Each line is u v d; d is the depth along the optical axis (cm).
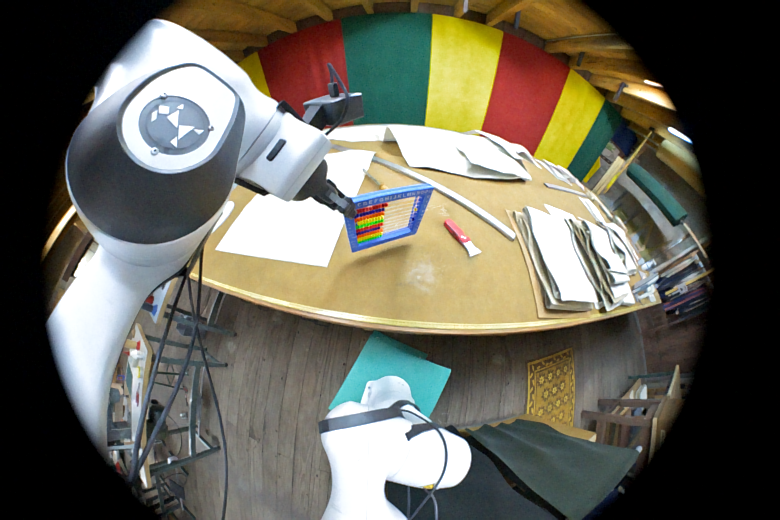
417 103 171.4
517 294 39.3
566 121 85.6
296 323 116.5
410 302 41.0
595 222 60.9
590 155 97.8
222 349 99.8
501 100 122.3
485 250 48.3
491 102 133.2
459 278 43.7
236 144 5.1
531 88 78.3
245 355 99.7
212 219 5.3
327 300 42.3
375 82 146.9
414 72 124.4
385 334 110.9
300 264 48.8
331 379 94.5
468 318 37.5
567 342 82.2
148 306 32.4
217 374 85.8
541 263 42.5
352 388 44.8
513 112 130.4
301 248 52.0
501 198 64.7
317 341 109.2
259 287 45.0
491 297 39.8
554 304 31.3
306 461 55.7
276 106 7.6
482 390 81.6
